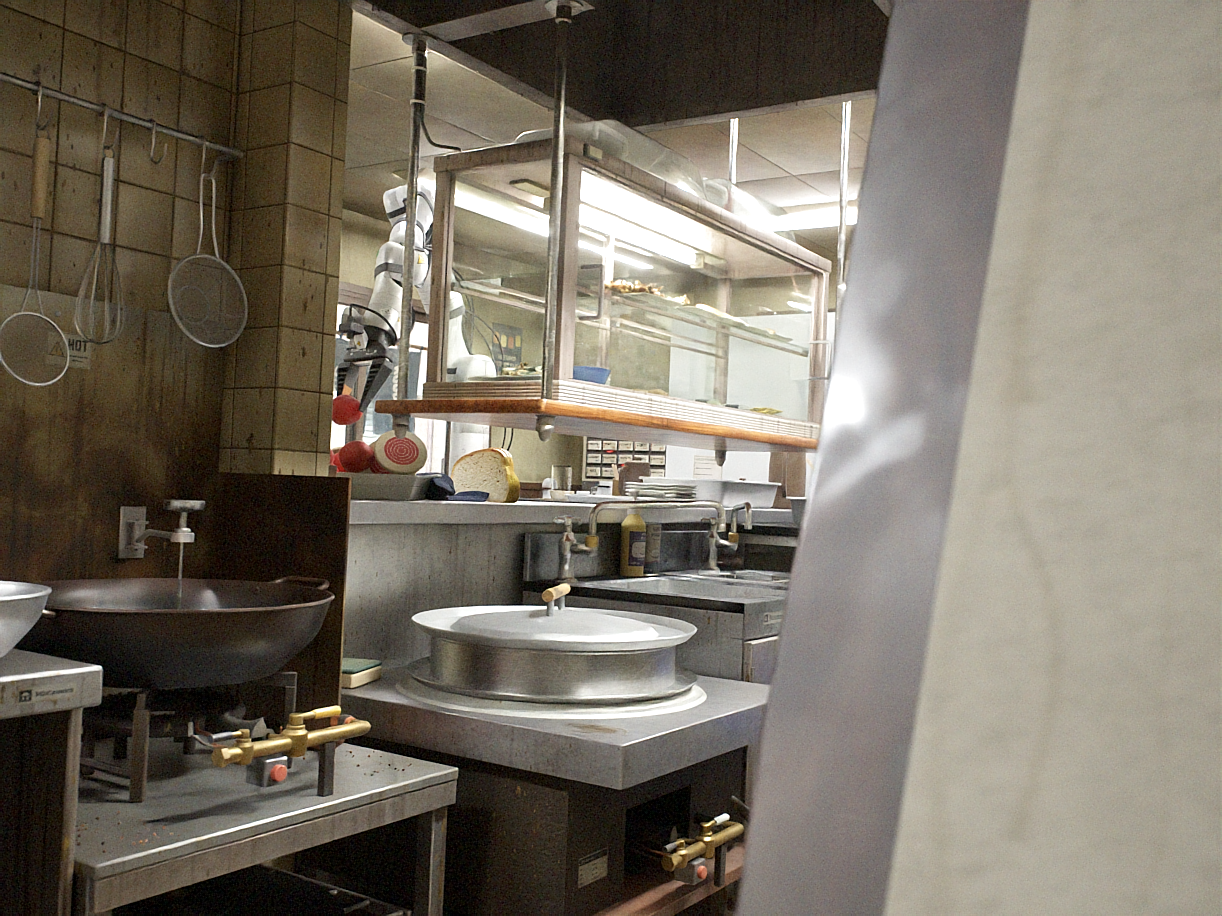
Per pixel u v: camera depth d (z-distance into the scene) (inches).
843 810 17.95
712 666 85.68
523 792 65.76
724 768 79.64
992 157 21.79
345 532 69.53
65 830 45.97
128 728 57.09
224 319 73.06
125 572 70.83
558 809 64.40
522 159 80.16
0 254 64.31
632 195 85.27
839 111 165.50
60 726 46.35
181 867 49.23
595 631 72.47
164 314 72.72
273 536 72.95
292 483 72.23
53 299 66.59
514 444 287.69
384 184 217.72
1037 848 14.74
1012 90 22.22
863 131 174.02
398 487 85.78
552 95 94.09
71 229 67.78
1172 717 14.62
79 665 45.76
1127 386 16.74
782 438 102.97
